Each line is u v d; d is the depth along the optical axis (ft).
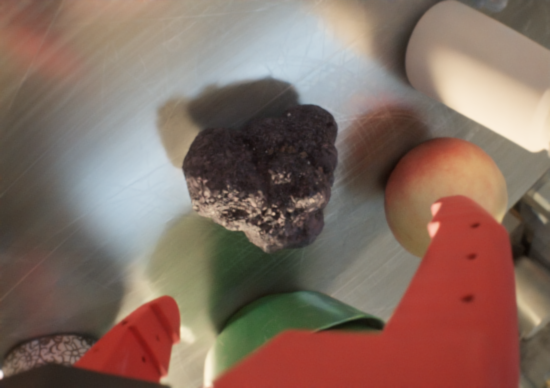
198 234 0.705
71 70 0.442
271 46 0.559
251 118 0.617
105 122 0.504
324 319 0.741
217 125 0.595
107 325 0.726
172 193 0.627
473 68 0.563
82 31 0.422
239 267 0.813
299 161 0.553
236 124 0.611
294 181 0.537
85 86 0.463
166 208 0.638
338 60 0.630
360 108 0.717
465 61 0.573
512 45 0.528
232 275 0.818
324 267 0.970
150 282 0.716
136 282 0.699
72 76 0.447
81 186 0.539
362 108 0.720
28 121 0.448
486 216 0.201
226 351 0.764
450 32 0.592
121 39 0.452
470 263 0.165
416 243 0.772
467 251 0.176
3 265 0.538
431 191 0.722
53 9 0.389
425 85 0.670
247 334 0.761
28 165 0.479
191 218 0.676
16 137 0.450
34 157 0.478
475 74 0.563
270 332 0.737
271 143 0.546
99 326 0.717
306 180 0.542
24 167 0.477
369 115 0.739
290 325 0.739
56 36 0.409
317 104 0.664
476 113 0.601
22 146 0.461
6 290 0.565
